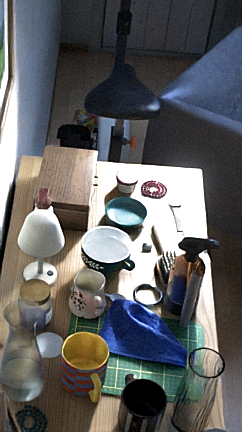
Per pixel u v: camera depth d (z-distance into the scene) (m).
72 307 1.650
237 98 2.849
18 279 1.737
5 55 1.484
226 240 3.128
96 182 1.998
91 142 2.844
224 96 2.748
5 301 1.688
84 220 1.833
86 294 1.601
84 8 3.959
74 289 1.621
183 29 4.008
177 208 1.932
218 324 2.804
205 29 4.000
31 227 1.592
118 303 1.675
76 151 1.943
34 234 1.593
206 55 2.784
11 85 1.550
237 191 2.575
